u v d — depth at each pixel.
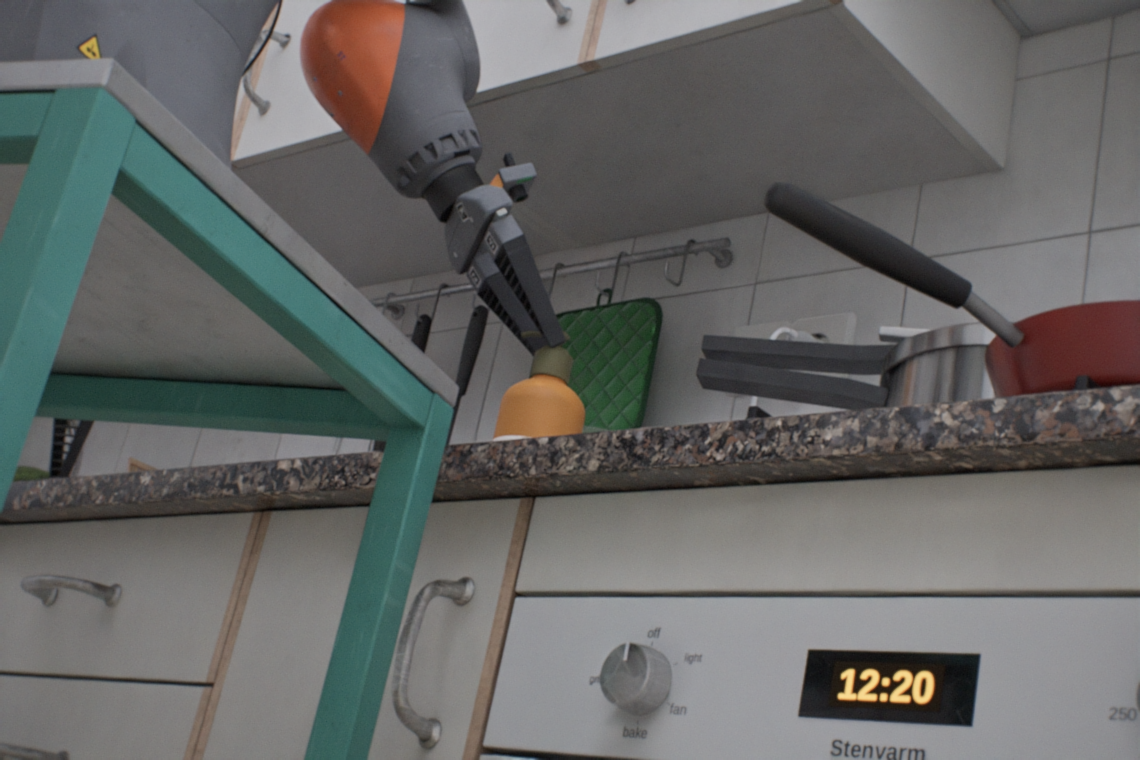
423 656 1.170
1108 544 0.871
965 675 0.894
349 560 1.265
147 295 1.038
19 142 0.800
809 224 0.996
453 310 2.251
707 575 1.035
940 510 0.945
